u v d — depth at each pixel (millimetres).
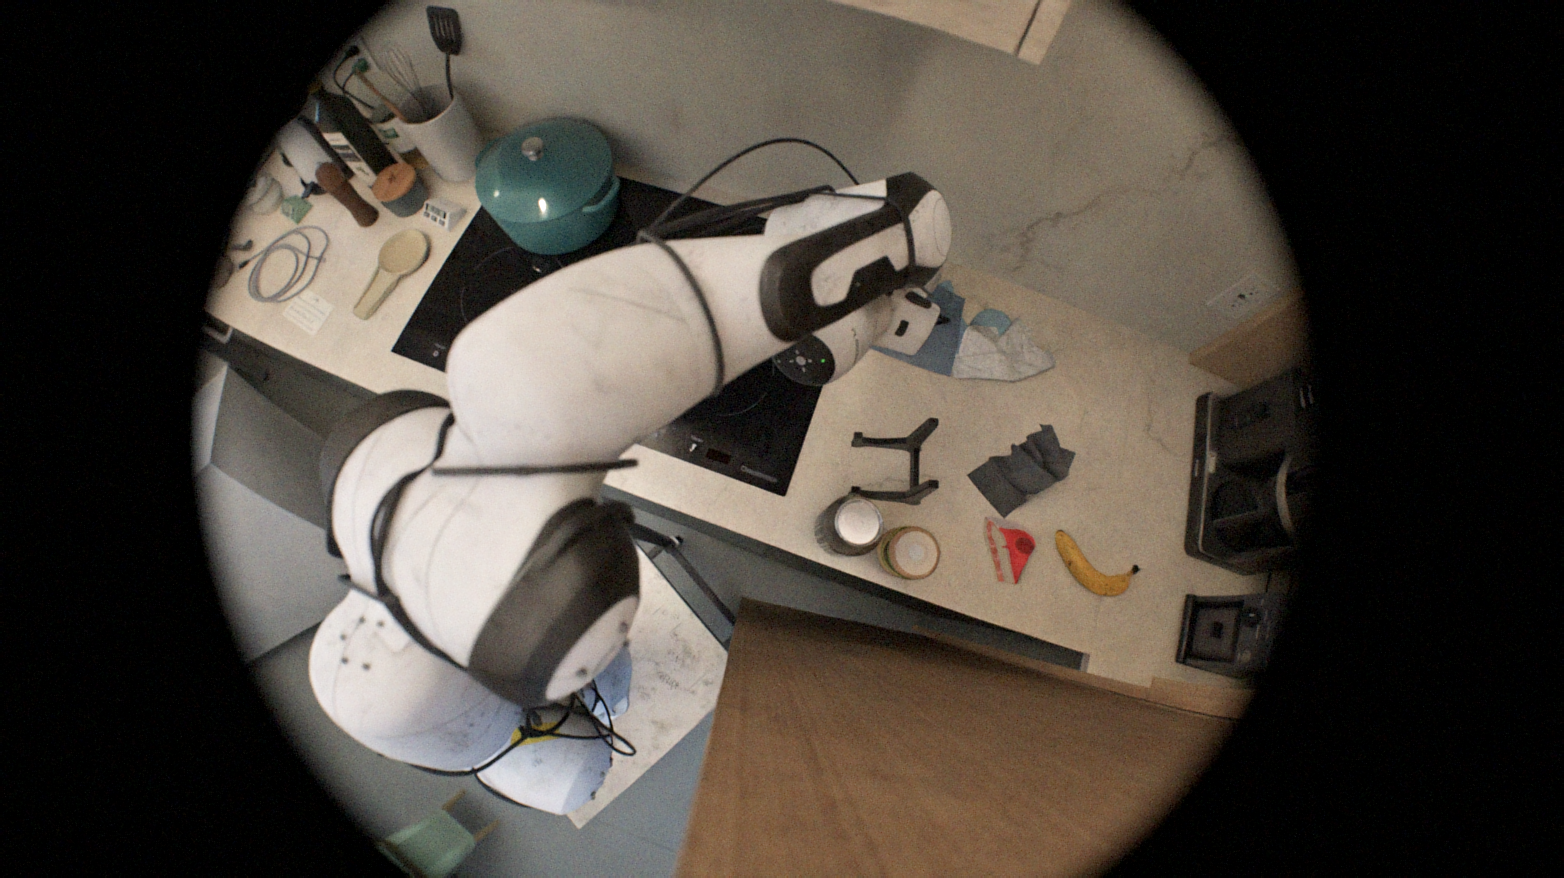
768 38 656
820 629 968
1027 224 802
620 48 745
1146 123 559
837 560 792
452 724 273
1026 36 255
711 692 787
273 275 932
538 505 236
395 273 907
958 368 887
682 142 907
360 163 886
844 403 868
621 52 752
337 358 877
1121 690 653
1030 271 900
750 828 144
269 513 1091
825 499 819
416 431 258
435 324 895
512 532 228
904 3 264
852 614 1633
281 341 886
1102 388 887
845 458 840
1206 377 901
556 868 1380
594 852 1402
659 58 743
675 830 1431
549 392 220
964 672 697
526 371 216
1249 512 668
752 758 207
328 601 1432
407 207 941
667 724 771
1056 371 895
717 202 986
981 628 1195
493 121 1005
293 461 1223
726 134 855
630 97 839
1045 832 167
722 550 1685
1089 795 215
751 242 306
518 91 899
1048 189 723
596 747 450
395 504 228
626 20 692
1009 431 859
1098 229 751
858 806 175
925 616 1591
